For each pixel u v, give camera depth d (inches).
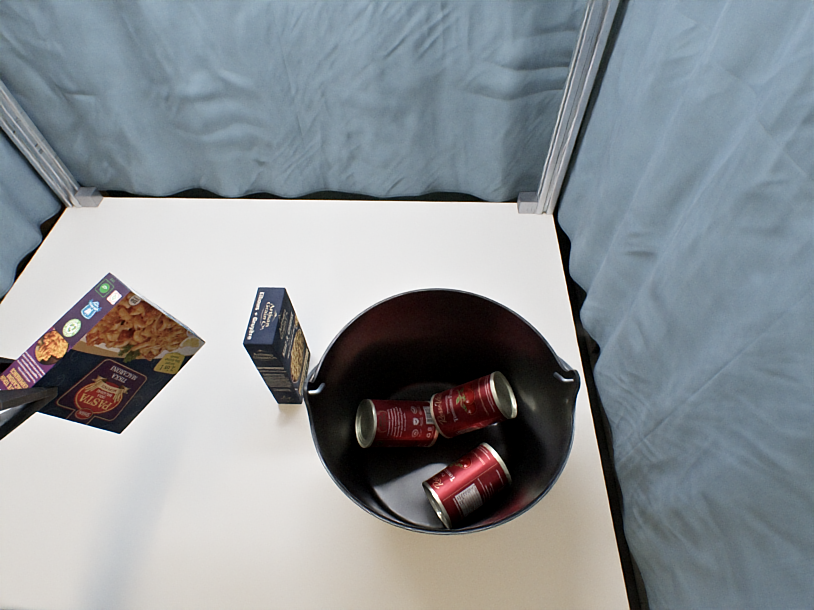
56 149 42.99
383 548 27.07
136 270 40.41
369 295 37.97
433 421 28.12
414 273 39.18
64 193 44.42
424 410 28.61
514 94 35.40
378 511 21.93
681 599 21.96
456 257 40.07
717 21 20.25
